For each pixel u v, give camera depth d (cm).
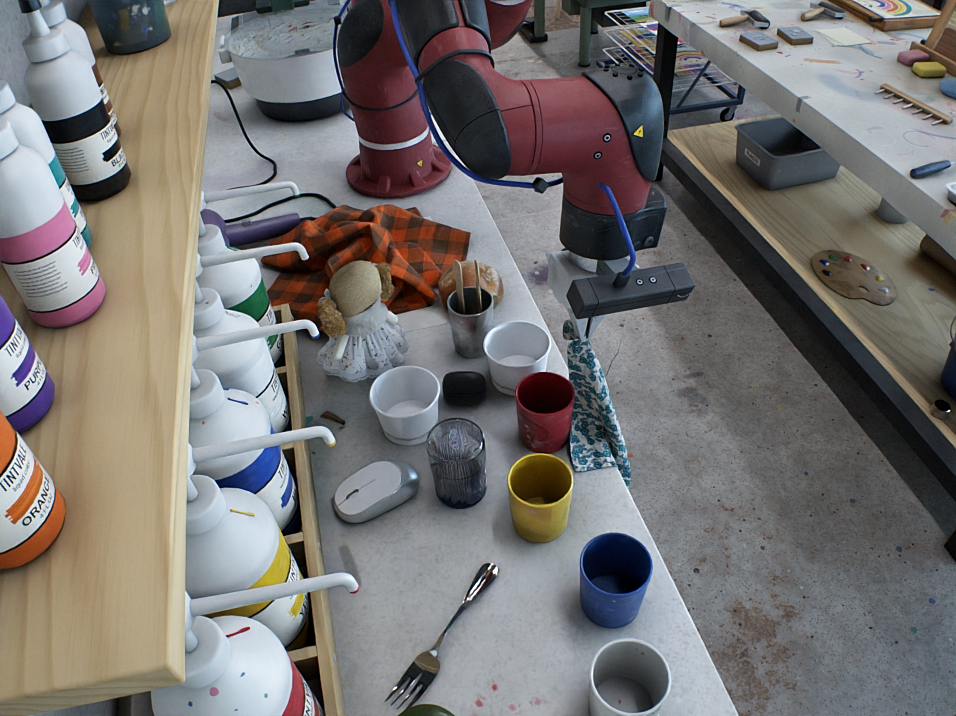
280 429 90.6
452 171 142.9
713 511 187.6
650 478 196.4
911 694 149.3
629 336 237.3
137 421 39.1
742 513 186.6
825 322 208.1
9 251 40.6
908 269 224.1
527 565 80.2
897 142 172.0
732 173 269.9
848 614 164.3
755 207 252.8
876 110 184.8
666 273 70.8
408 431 91.0
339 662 73.1
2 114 43.1
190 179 58.3
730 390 217.8
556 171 65.8
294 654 68.8
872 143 172.0
